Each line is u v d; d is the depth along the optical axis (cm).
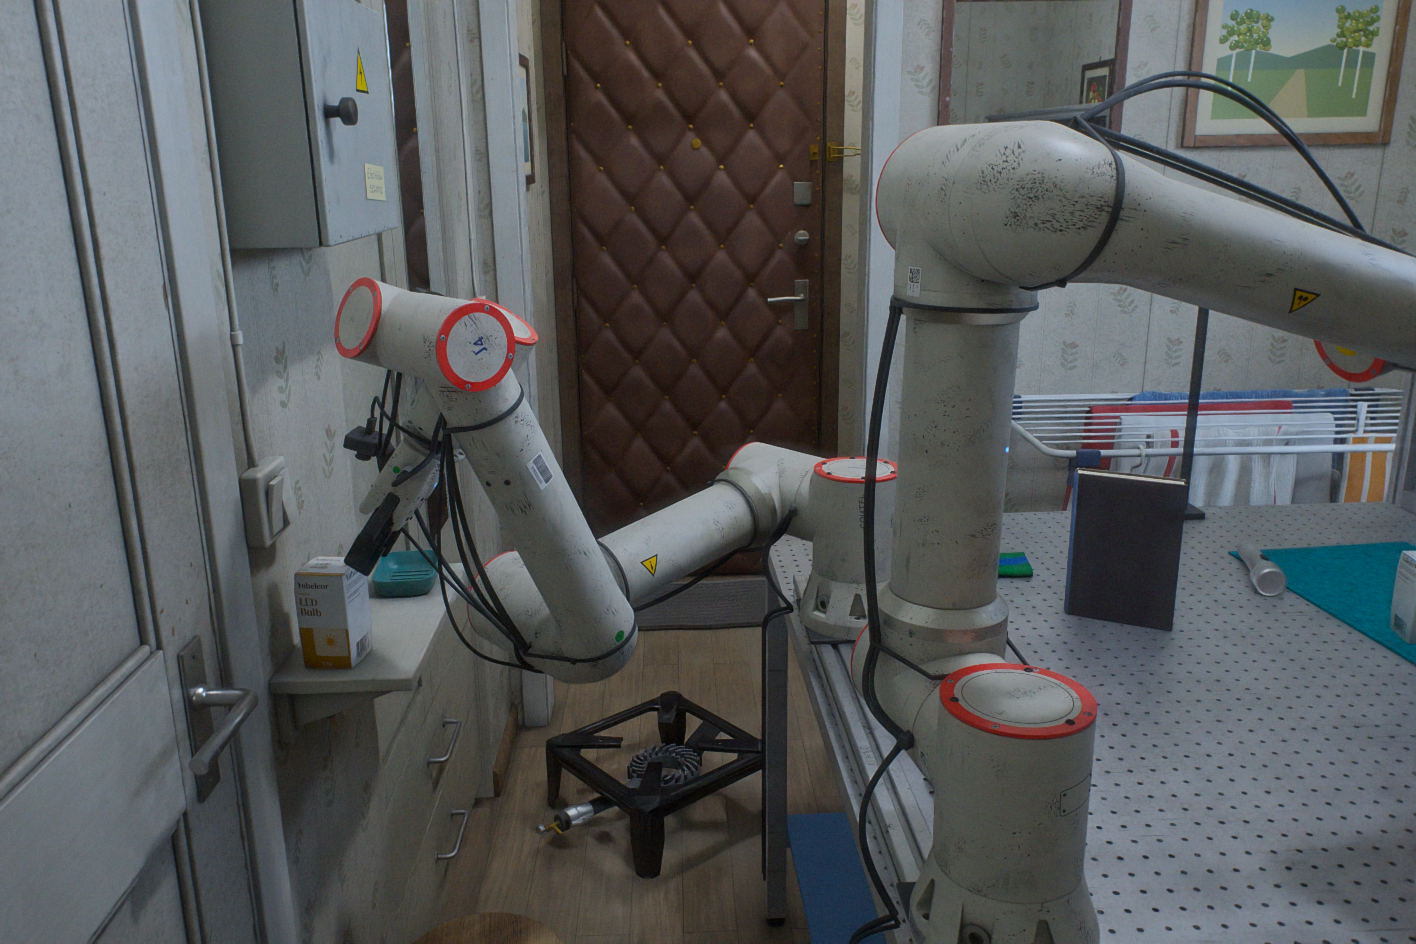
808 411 394.0
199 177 109.0
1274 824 113.1
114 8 93.5
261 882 119.4
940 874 87.6
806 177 372.3
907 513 93.5
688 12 356.5
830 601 146.2
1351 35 263.4
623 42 359.6
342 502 153.0
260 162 113.2
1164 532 154.7
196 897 106.4
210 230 111.3
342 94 121.0
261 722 118.6
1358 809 115.6
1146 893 102.9
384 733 183.4
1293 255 76.8
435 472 117.7
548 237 375.5
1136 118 267.7
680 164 369.0
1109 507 157.2
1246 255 75.8
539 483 107.2
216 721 110.6
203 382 106.1
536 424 107.0
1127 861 107.5
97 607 91.0
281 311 130.8
